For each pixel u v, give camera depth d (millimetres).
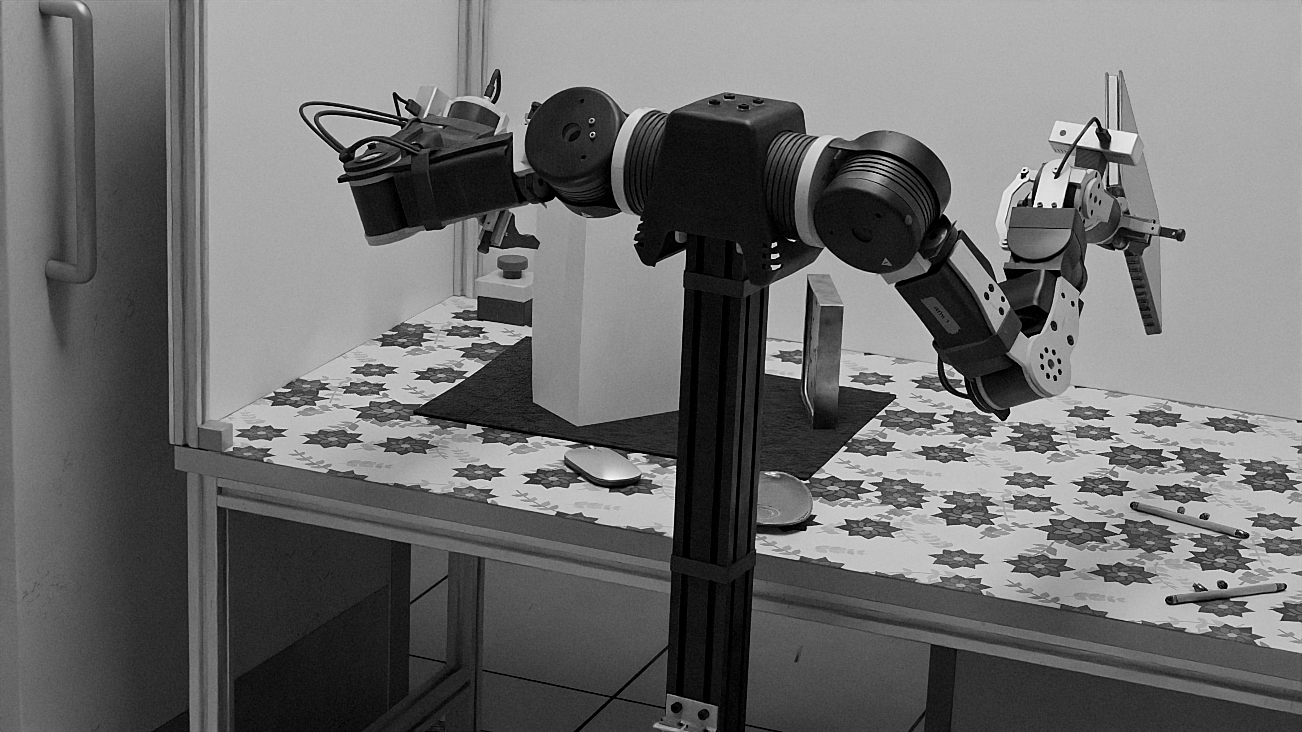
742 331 2641
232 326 3222
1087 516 3032
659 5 3566
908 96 3468
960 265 2563
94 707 3383
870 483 3107
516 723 4241
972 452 3222
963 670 3715
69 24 3118
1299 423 3372
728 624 2732
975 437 3274
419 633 4558
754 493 2731
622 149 2629
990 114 3433
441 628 4582
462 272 3749
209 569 3177
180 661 3541
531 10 3637
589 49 3620
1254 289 3362
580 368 3221
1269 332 3369
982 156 3451
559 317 3260
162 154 3323
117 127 3232
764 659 4511
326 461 3106
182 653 3542
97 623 3360
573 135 2680
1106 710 3650
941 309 2577
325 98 3346
